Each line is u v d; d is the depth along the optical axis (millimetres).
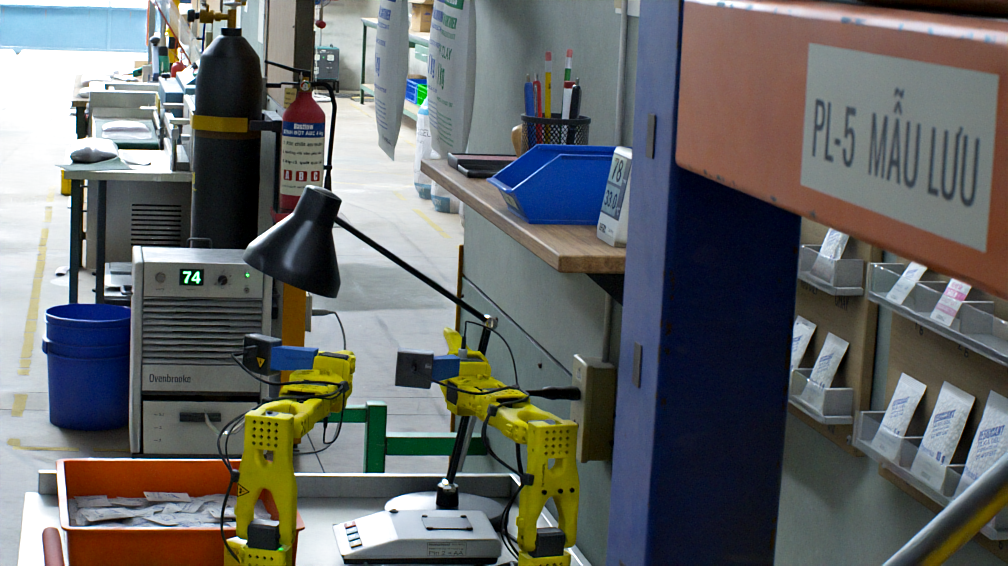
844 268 1554
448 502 2662
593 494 2416
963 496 670
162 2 15308
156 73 9571
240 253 5886
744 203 618
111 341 6311
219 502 2653
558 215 2116
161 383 5713
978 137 396
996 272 388
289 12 6234
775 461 631
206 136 6331
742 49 548
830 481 1643
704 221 617
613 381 2331
